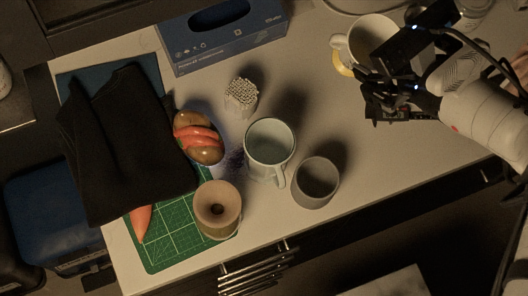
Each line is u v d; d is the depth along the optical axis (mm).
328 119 1290
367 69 914
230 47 1291
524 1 1329
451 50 885
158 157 1239
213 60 1313
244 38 1280
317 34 1351
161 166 1221
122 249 1205
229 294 1657
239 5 1341
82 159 1239
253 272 1387
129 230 1214
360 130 1283
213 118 1290
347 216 1446
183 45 1266
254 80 1317
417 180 1250
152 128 1268
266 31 1292
